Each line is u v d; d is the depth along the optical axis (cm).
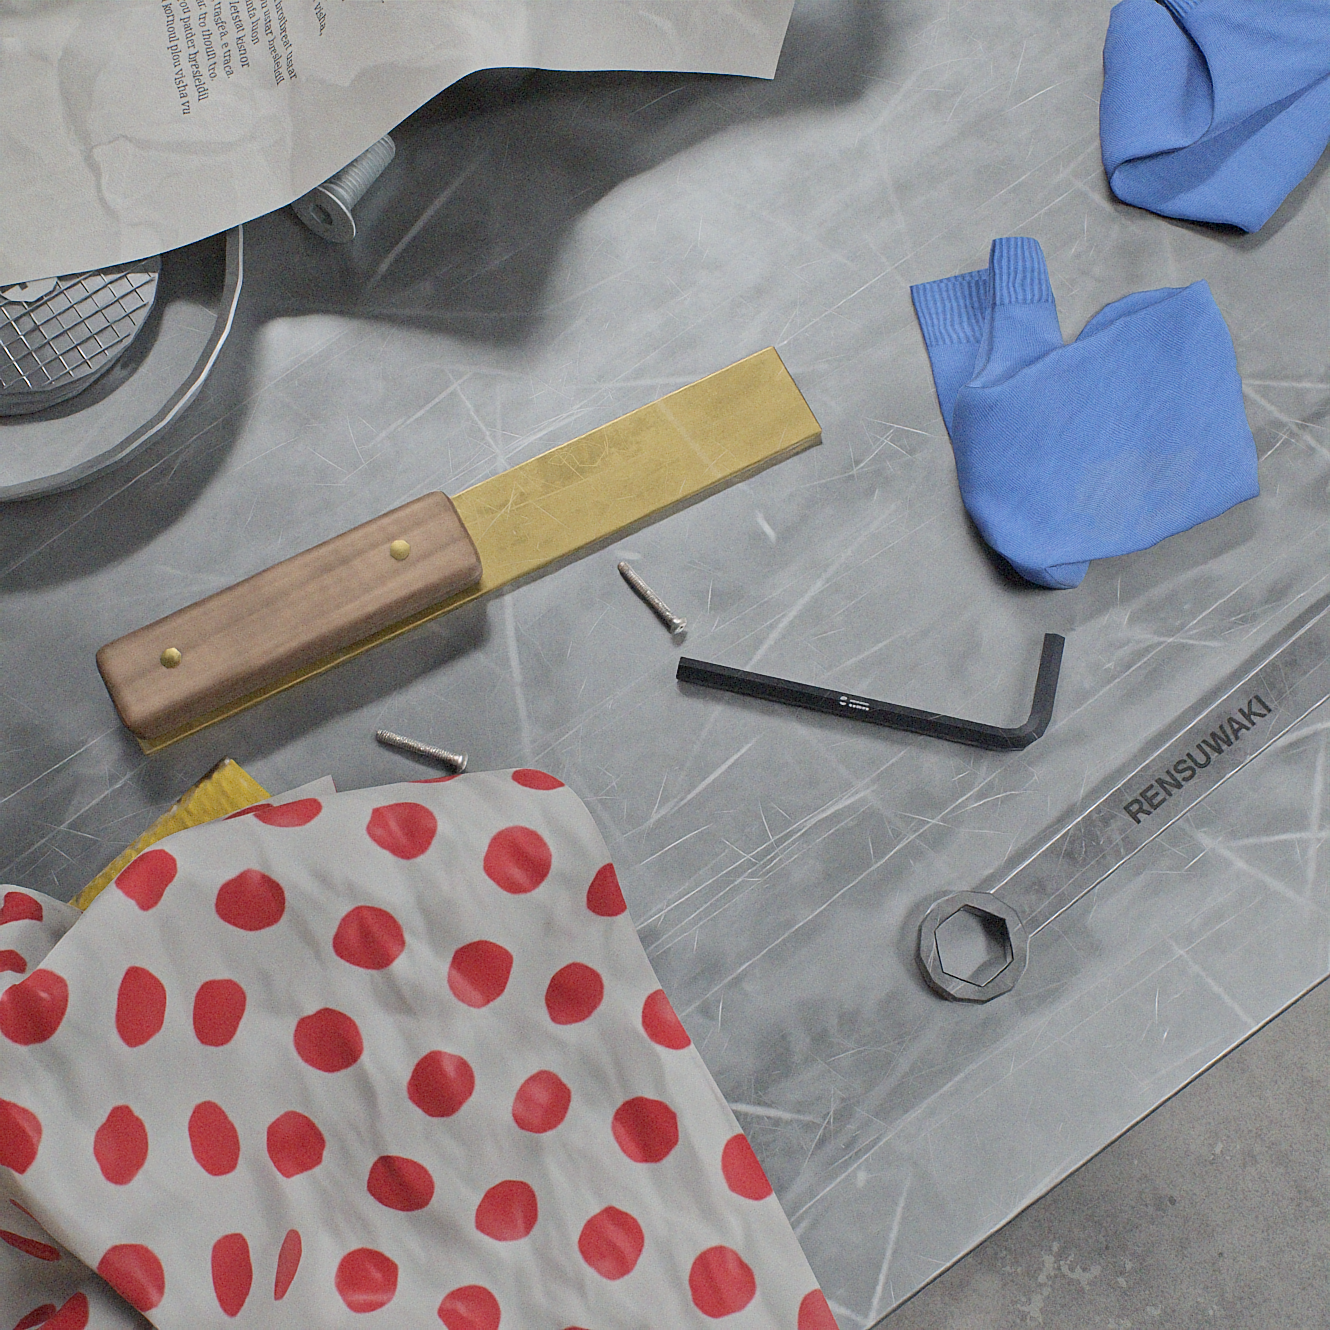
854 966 50.1
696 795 51.4
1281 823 51.3
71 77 55.2
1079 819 50.6
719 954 50.2
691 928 50.3
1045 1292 128.5
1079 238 56.3
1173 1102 132.1
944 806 51.3
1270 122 56.7
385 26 51.4
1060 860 50.3
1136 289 55.9
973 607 53.0
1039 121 57.5
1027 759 51.7
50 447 53.9
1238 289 55.9
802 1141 48.8
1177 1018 49.7
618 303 55.6
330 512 53.7
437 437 54.4
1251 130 56.7
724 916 50.4
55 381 53.6
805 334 55.4
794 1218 48.2
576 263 56.0
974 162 57.0
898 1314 128.0
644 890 50.6
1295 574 53.3
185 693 49.9
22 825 51.0
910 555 53.4
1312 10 57.6
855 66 58.0
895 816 51.3
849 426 54.5
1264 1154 131.2
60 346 54.0
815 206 56.6
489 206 56.5
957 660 52.5
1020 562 51.8
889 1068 49.3
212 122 54.5
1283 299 55.8
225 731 51.8
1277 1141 131.4
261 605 50.6
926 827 51.2
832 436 54.4
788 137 57.2
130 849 50.8
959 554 53.4
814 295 55.7
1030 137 57.3
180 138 54.6
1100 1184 130.5
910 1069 49.3
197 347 54.8
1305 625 52.9
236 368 54.9
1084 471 53.1
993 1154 48.7
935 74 57.9
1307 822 51.3
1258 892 50.7
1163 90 56.7
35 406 53.9
